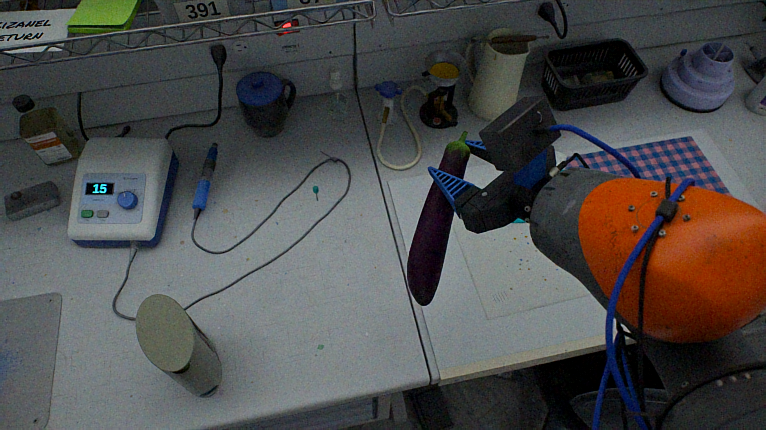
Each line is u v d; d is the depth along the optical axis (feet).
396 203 3.294
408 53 3.650
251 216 3.253
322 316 2.908
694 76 3.628
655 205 1.346
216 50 3.180
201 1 2.089
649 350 1.571
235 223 3.224
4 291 2.965
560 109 3.723
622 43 3.759
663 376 1.504
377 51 3.580
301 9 2.161
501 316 2.899
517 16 3.525
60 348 2.793
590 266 1.457
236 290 2.986
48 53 3.013
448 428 5.151
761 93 3.658
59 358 2.764
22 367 2.727
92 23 2.154
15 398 2.642
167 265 3.065
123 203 2.970
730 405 1.035
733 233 1.211
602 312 2.918
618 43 3.774
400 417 4.974
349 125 3.662
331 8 2.189
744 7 3.957
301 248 3.136
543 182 1.733
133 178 3.056
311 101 3.782
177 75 3.343
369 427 5.194
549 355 2.782
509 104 3.584
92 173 3.060
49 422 2.591
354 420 3.572
